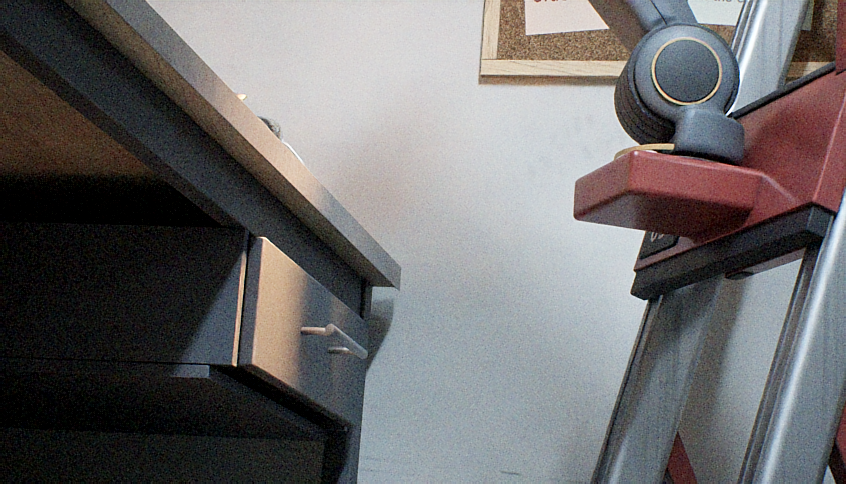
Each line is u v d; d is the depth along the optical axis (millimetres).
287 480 2682
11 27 1483
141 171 2123
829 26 2669
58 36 1571
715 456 2582
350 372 2484
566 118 2720
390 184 2747
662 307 2378
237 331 2063
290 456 2689
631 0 2204
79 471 2741
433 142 2749
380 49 2794
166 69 1748
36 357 2093
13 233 2128
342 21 2814
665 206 2159
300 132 2789
